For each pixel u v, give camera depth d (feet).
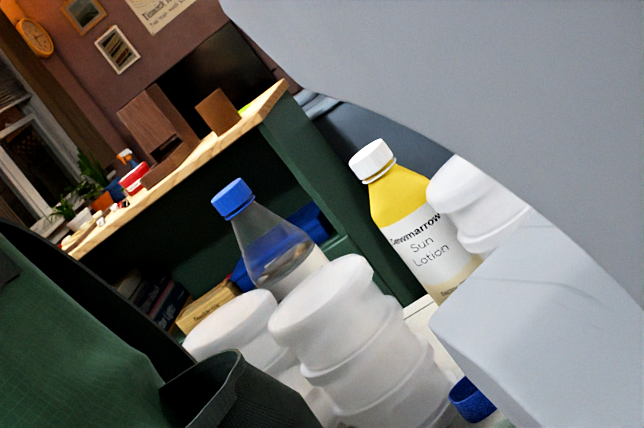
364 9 0.225
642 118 0.164
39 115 17.766
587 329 0.375
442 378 2.289
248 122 6.347
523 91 0.190
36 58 17.762
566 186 0.202
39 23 19.103
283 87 7.202
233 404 1.497
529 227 0.482
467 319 0.437
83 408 1.510
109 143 19.083
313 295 2.471
